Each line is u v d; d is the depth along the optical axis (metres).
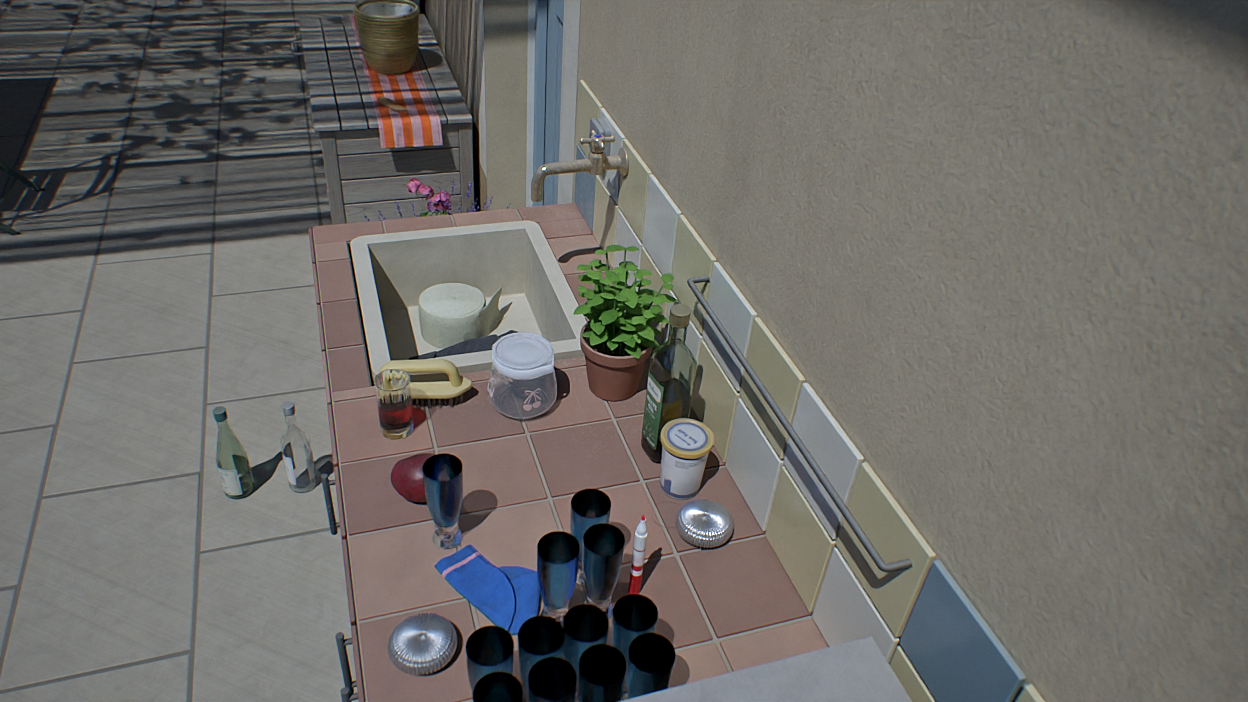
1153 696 0.737
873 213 1.024
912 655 1.049
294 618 2.239
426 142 3.298
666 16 1.524
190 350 3.034
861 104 1.018
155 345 3.039
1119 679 0.770
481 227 2.058
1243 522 0.641
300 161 4.165
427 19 4.378
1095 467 0.764
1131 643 0.752
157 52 5.082
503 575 1.275
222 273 3.406
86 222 3.617
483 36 3.080
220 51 5.163
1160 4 0.649
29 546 2.356
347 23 4.035
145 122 4.372
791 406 1.255
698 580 1.324
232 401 2.851
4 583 2.261
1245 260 0.614
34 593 2.242
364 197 3.405
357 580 1.281
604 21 1.838
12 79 4.653
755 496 1.412
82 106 4.464
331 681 2.112
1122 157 0.697
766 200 1.268
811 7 1.090
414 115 3.294
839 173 1.080
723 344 1.452
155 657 2.131
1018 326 0.828
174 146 4.193
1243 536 0.642
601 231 2.018
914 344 0.983
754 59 1.246
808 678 0.888
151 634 2.176
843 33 1.033
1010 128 0.805
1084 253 0.744
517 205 3.499
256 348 3.066
